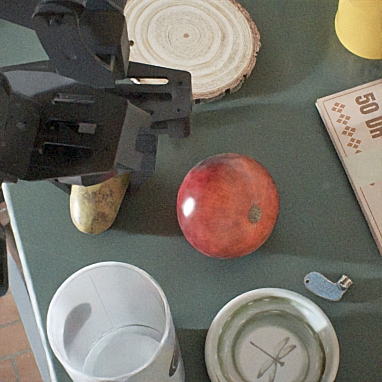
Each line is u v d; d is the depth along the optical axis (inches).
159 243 32.01
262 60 34.42
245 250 30.22
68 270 31.82
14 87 24.72
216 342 29.95
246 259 31.64
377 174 32.19
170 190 32.71
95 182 25.65
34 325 61.53
